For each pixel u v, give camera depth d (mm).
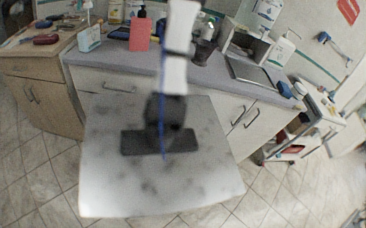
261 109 666
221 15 768
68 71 555
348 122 1506
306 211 1085
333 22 638
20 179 590
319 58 913
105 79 525
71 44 515
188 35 263
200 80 527
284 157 1314
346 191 1358
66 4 594
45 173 753
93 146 313
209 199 310
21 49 352
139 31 479
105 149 320
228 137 858
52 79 513
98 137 333
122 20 679
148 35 504
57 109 682
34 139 864
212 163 376
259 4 525
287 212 1066
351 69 918
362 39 625
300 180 1360
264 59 753
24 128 864
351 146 1413
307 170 1486
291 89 684
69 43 498
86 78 514
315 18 666
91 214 214
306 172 1460
